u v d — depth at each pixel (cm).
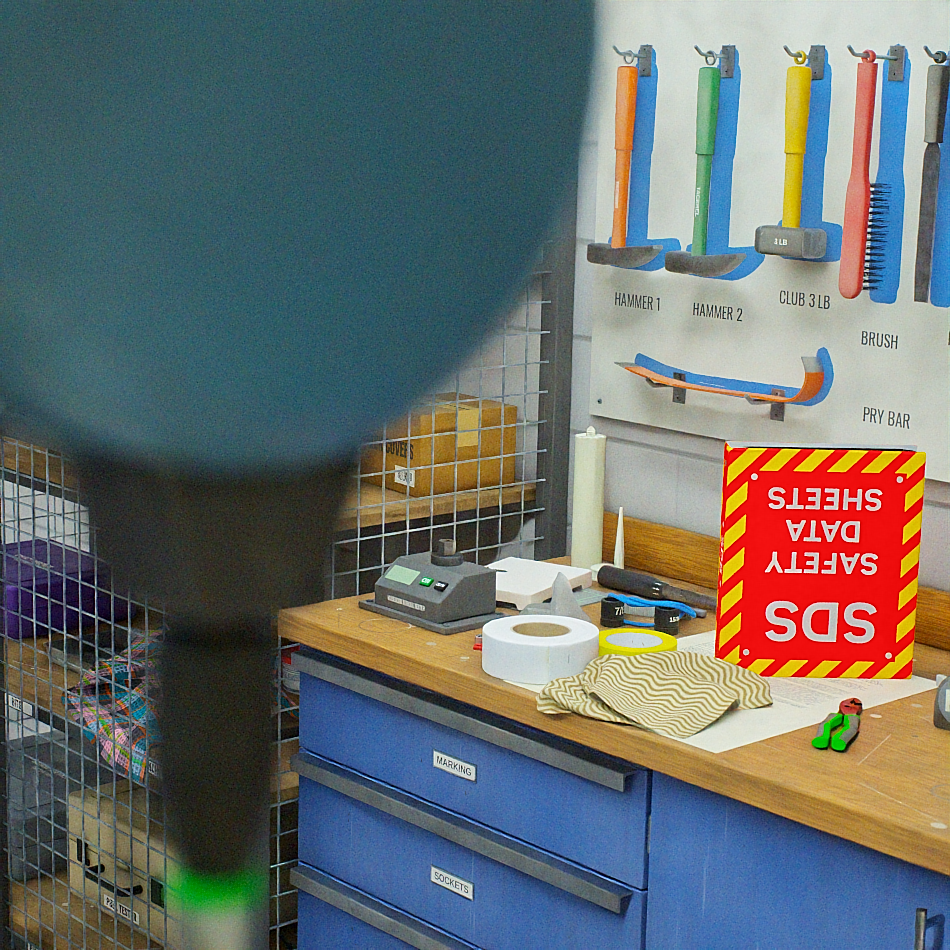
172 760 39.2
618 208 319.4
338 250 36.0
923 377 285.6
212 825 39.4
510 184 38.8
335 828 303.0
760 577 269.9
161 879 366.5
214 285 34.2
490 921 278.4
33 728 493.6
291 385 35.7
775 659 272.1
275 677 39.5
